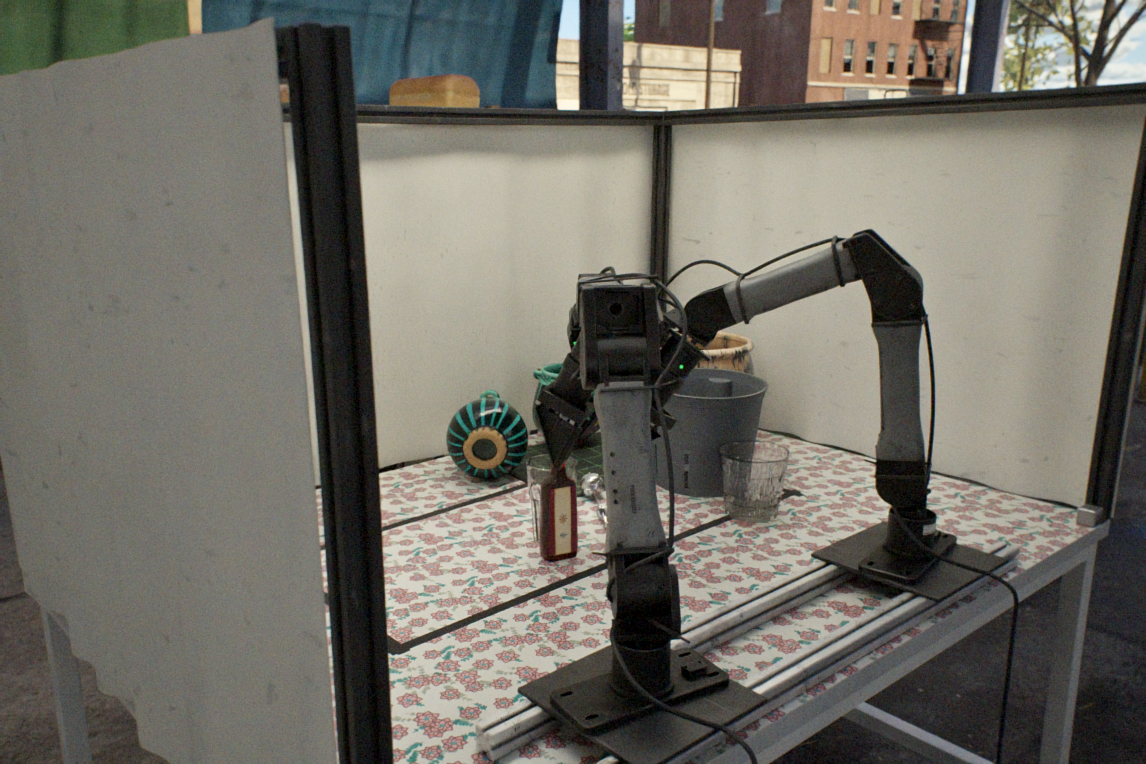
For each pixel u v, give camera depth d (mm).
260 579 729
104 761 2204
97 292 873
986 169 1655
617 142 2096
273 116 568
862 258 1250
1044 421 1655
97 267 864
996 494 1703
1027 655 2607
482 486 1764
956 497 1690
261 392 677
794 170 1938
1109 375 1525
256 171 619
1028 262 1626
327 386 623
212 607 782
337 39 575
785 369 2044
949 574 1309
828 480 1779
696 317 1371
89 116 818
